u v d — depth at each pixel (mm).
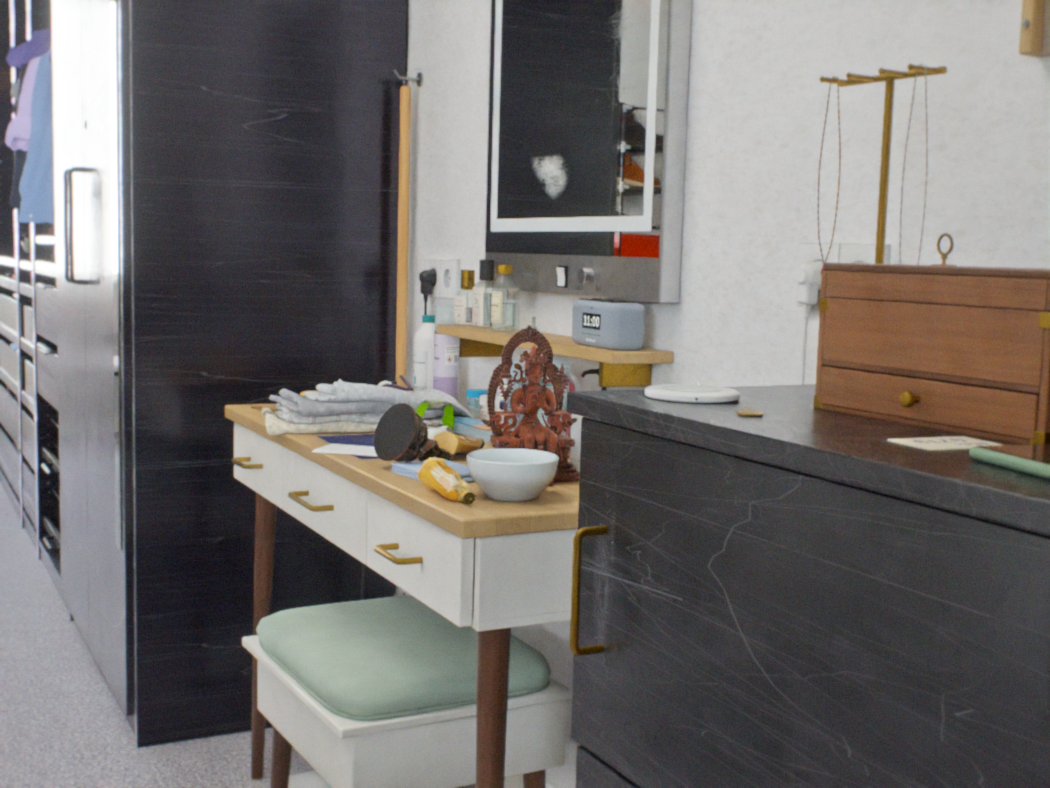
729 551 1059
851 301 1146
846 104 1535
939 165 1405
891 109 1304
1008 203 1321
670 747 1146
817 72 1580
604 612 1244
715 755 1085
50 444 4142
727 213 1753
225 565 2685
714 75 1771
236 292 2629
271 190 2639
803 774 981
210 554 2668
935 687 856
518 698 1813
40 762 2559
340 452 1890
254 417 2261
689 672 1116
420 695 1738
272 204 2643
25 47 3916
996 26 1329
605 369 1892
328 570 2795
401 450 1738
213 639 2692
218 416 2642
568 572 1543
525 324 2303
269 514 2418
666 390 1227
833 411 1170
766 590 1016
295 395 2089
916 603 869
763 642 1021
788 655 994
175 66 2521
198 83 2545
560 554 1535
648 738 1179
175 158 2541
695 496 1100
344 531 1857
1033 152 1291
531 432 1690
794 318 1632
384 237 2766
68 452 3292
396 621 1998
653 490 1159
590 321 1907
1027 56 1294
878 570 901
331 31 2659
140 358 2554
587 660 1277
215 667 2701
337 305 2734
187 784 2475
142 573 2606
